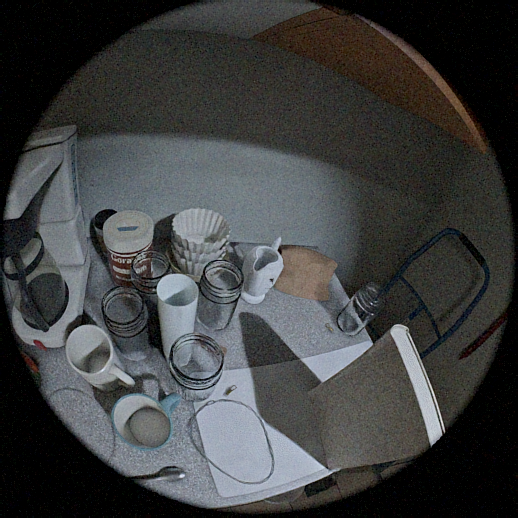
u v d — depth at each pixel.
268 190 0.576
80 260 0.376
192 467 0.226
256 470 0.244
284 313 0.520
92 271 0.436
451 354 0.682
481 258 0.516
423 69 0.127
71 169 0.273
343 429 0.267
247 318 0.483
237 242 0.660
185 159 0.463
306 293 0.576
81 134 0.331
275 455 0.272
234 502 0.188
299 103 0.431
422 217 0.832
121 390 0.287
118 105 0.326
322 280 0.599
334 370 0.431
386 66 0.186
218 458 0.249
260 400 0.351
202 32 0.270
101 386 0.248
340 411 0.287
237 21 0.190
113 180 0.436
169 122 0.394
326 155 0.541
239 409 0.329
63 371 0.254
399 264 1.042
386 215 0.757
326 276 0.605
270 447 0.283
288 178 0.565
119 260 0.377
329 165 0.564
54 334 0.264
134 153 0.414
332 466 0.251
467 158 0.616
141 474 0.184
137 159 0.425
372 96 0.436
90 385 0.265
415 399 0.172
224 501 0.186
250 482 0.224
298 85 0.399
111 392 0.275
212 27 0.231
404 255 0.997
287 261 0.573
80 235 0.362
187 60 0.309
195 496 0.182
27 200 0.145
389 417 0.198
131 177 0.448
